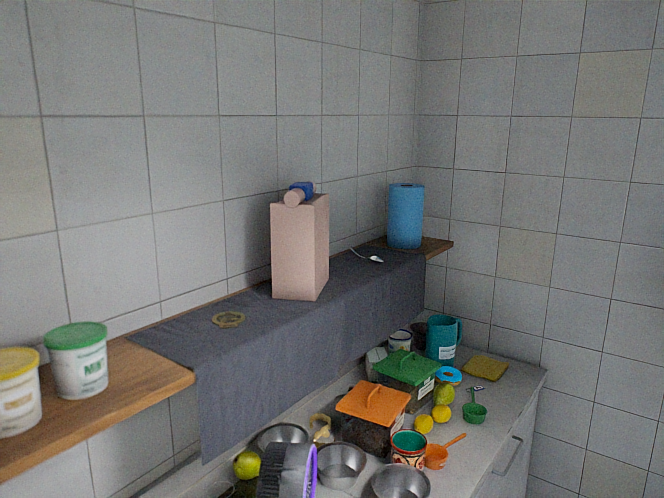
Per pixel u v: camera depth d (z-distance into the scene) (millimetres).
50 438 720
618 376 1771
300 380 1171
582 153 1688
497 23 1755
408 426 1520
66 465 1003
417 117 1989
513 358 1982
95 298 996
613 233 1685
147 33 996
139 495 1142
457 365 1888
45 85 858
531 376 1814
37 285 901
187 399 1238
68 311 956
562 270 1805
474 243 1974
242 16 1185
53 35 856
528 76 1734
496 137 1839
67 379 803
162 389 852
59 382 809
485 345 2039
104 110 950
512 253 1896
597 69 1612
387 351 1993
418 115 1993
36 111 853
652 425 1741
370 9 1606
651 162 1581
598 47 1598
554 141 1730
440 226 2042
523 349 1950
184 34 1065
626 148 1612
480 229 1948
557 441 1950
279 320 1127
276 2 1267
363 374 1817
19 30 813
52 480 984
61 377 804
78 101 908
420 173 2044
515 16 1717
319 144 1504
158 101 1040
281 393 1116
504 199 1870
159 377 886
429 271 2115
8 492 918
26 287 886
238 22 1178
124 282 1043
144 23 987
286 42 1319
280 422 1532
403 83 1855
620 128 1610
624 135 1607
